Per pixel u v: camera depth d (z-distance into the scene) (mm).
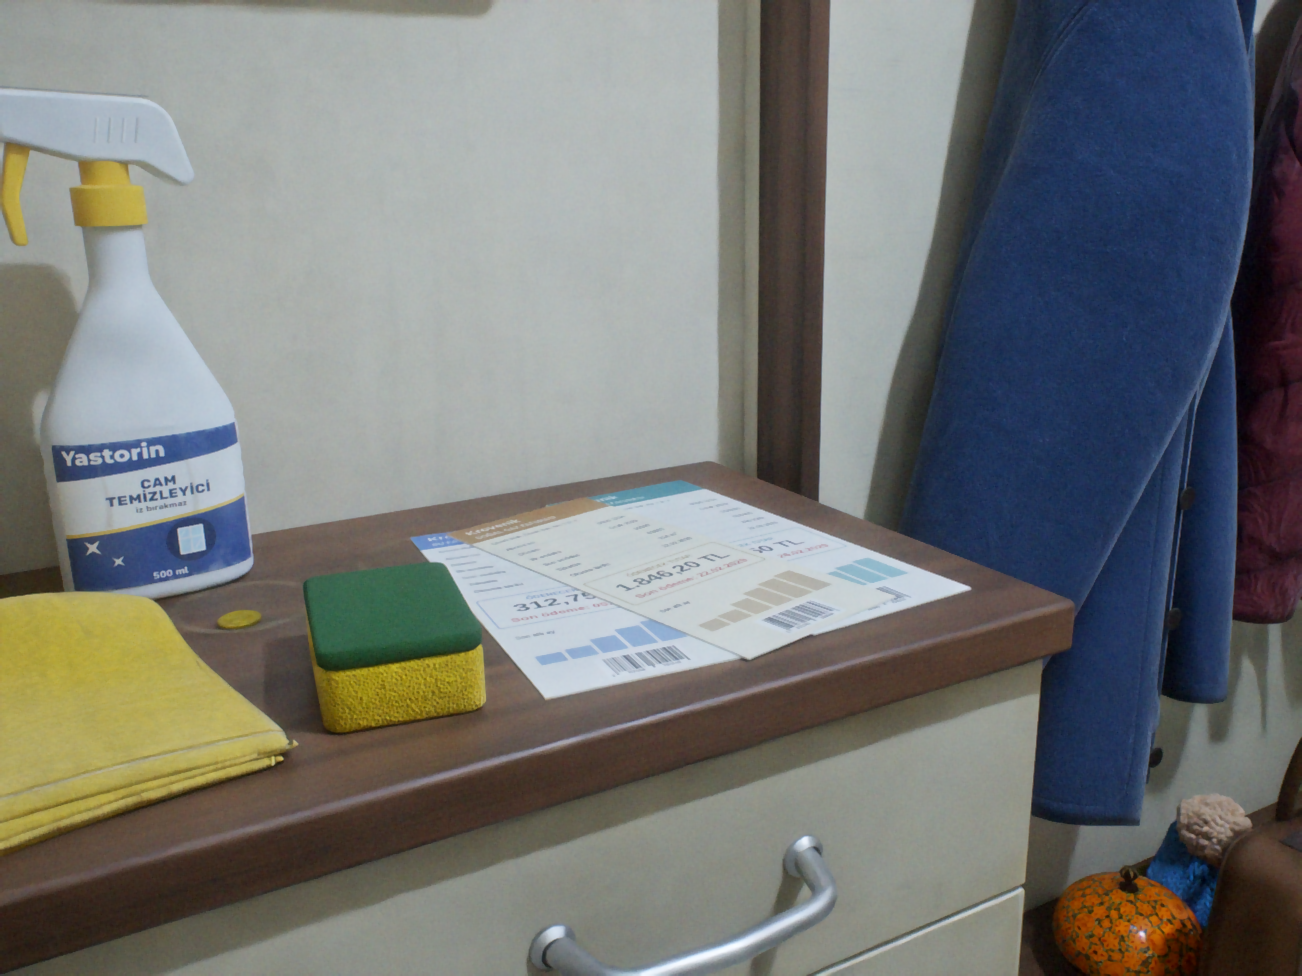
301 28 672
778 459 854
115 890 378
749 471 890
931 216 908
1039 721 905
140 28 632
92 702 470
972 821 601
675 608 576
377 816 418
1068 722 888
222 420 607
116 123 557
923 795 578
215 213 672
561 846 476
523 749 446
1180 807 1152
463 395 772
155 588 600
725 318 859
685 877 513
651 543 671
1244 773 1318
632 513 727
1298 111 879
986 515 858
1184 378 801
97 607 527
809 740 531
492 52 729
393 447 757
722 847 520
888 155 874
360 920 438
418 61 708
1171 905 1052
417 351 750
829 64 830
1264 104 1070
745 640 536
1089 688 881
